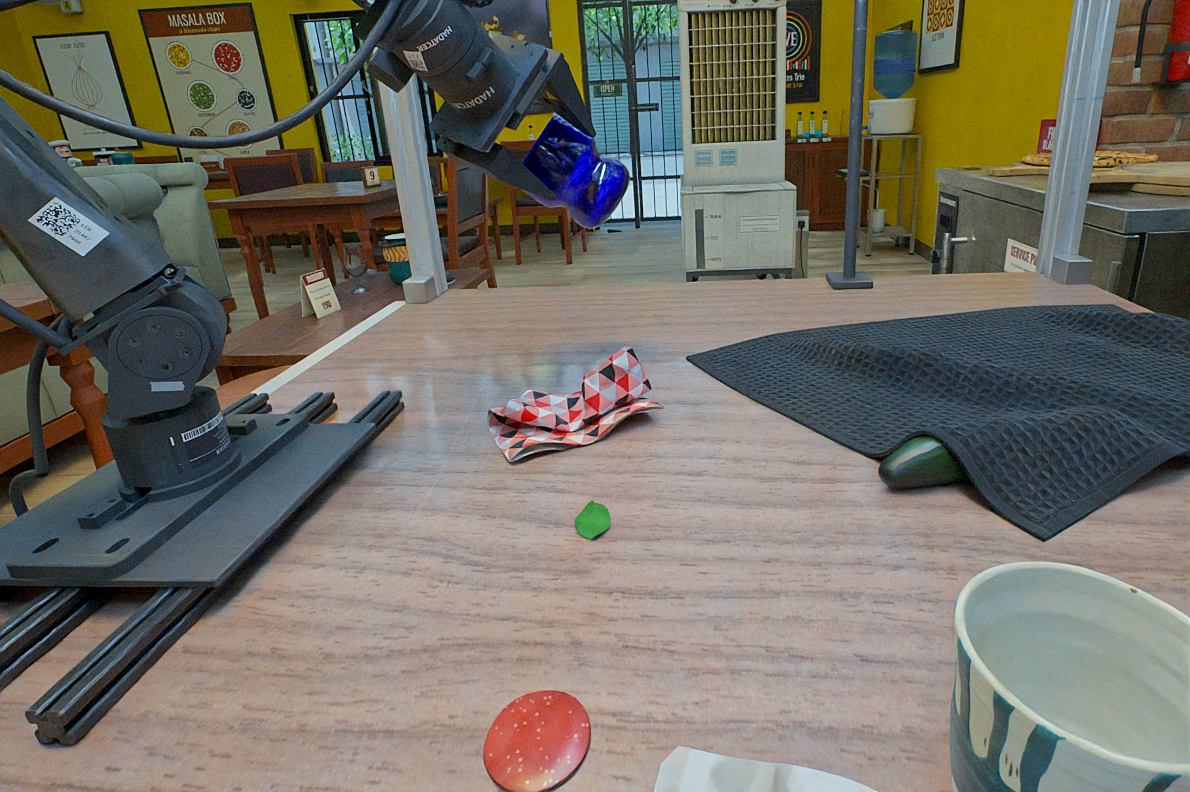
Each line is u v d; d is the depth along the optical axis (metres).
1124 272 1.061
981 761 0.197
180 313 0.390
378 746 0.280
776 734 0.276
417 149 0.946
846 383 0.614
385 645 0.334
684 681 0.304
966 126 3.465
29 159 0.346
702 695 0.296
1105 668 0.226
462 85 0.476
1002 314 0.785
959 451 0.427
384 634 0.342
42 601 0.350
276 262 5.116
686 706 0.291
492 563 0.393
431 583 0.378
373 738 0.283
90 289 0.368
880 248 4.510
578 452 0.519
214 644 0.340
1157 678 0.211
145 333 0.383
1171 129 2.292
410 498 0.466
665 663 0.315
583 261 4.565
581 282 3.990
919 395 0.578
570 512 0.441
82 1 5.234
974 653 0.194
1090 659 0.229
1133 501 0.420
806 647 0.320
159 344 0.388
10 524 0.412
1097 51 0.847
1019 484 0.423
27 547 0.372
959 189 1.678
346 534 0.428
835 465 0.481
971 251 1.612
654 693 0.299
